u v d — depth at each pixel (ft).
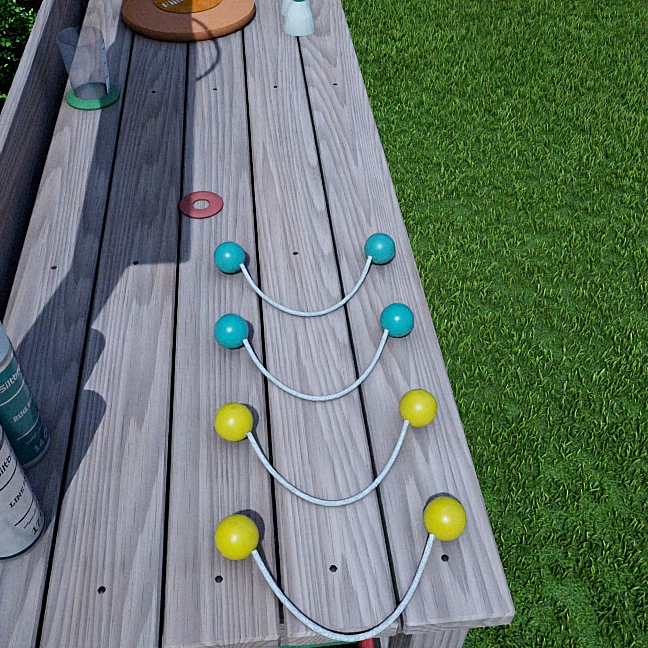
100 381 2.849
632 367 6.378
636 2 11.591
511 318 6.759
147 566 2.335
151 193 3.680
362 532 2.425
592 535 5.319
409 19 11.085
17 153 3.641
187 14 4.866
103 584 2.293
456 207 7.956
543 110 9.360
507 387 6.234
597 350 6.554
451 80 9.650
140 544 2.387
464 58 10.157
